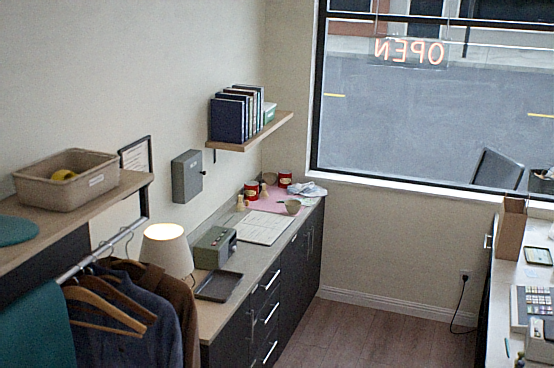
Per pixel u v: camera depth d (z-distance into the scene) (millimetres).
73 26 2078
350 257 4204
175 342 2009
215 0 3075
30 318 1625
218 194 3519
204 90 3123
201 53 3023
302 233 3636
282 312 3494
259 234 3339
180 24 2776
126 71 2425
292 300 3670
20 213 1798
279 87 3906
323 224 4140
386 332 4015
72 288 1866
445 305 4114
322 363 3698
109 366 2144
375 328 4054
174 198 2970
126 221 2609
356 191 4007
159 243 2435
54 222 1747
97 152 2016
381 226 4045
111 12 2268
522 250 3276
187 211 3164
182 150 2998
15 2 1813
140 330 1851
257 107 3337
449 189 3889
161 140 2783
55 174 1933
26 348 1623
